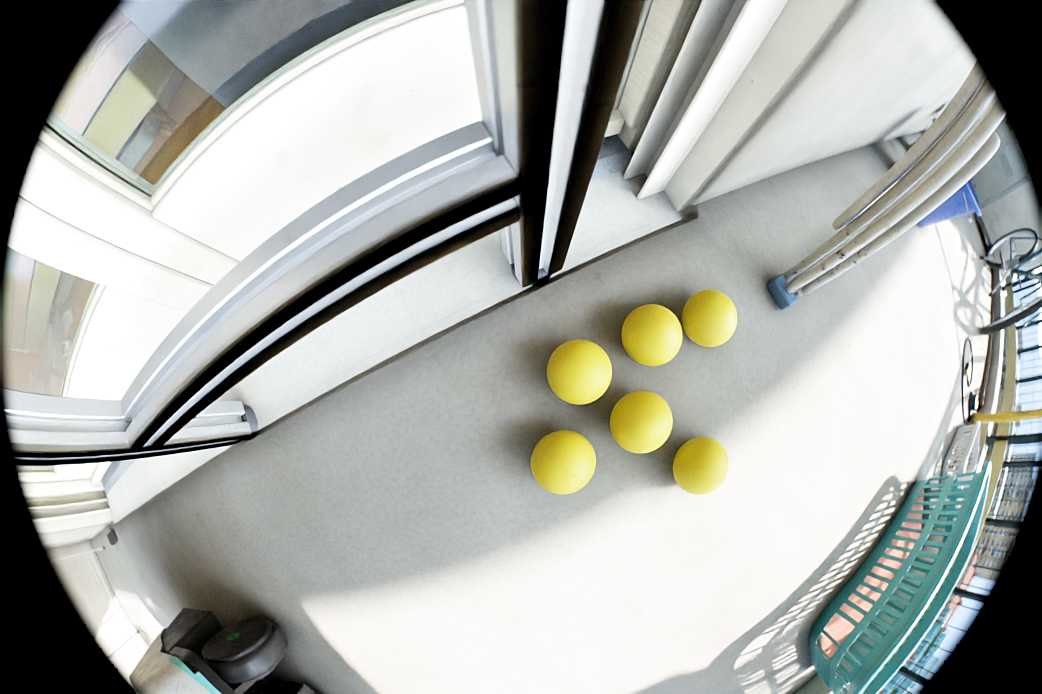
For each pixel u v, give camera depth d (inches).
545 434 13.94
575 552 13.18
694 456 11.85
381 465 13.65
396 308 14.58
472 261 14.89
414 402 14.06
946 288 15.68
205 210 7.03
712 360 14.40
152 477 12.65
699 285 14.88
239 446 13.52
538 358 14.37
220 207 7.47
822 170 16.38
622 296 14.76
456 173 6.45
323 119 7.44
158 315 8.60
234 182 7.11
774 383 14.26
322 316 7.03
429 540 13.19
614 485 13.64
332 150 8.84
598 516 13.44
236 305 6.04
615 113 13.32
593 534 13.31
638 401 12.06
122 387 9.01
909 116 11.02
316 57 5.44
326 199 5.92
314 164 8.90
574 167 6.44
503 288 14.73
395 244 6.06
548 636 12.44
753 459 13.74
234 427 11.73
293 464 13.52
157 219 5.50
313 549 12.88
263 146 6.81
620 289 14.80
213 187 6.59
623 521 13.40
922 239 16.28
